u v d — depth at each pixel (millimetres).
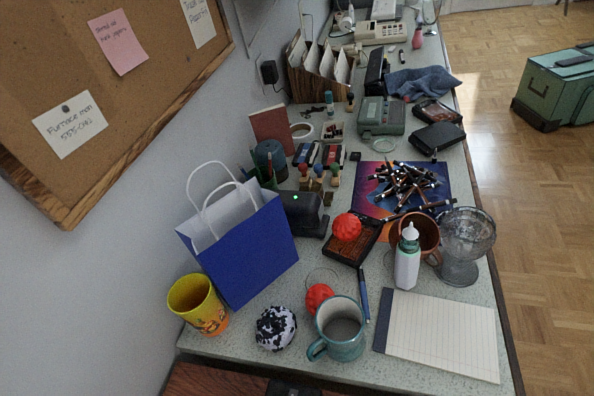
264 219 587
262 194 661
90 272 466
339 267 702
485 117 2228
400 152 945
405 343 564
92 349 473
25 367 386
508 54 2818
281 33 1205
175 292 594
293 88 1207
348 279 677
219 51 758
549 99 1896
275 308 623
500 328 560
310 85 1184
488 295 605
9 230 365
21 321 380
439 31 1535
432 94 1114
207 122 744
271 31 1108
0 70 339
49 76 388
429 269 663
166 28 581
